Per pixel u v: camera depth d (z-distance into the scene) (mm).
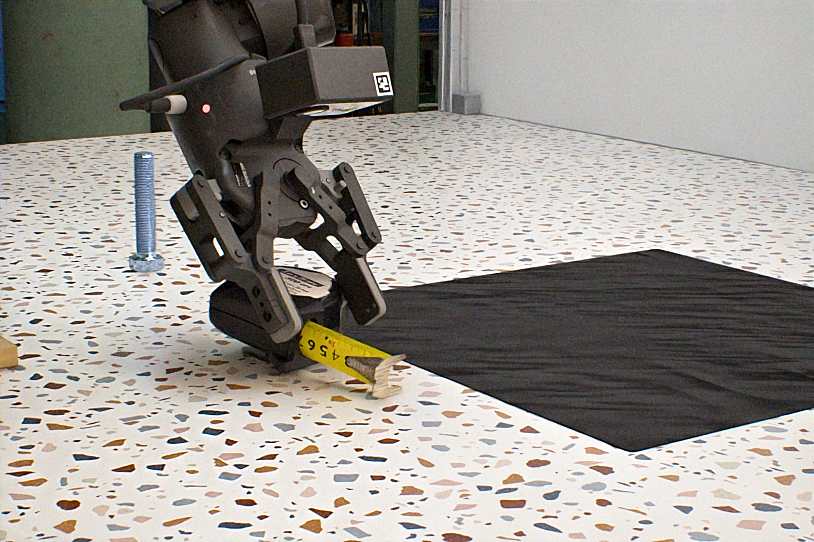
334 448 829
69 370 962
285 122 953
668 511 747
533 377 954
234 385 935
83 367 969
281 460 810
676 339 1041
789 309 1123
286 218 964
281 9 994
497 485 778
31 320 1076
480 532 719
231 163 956
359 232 1377
